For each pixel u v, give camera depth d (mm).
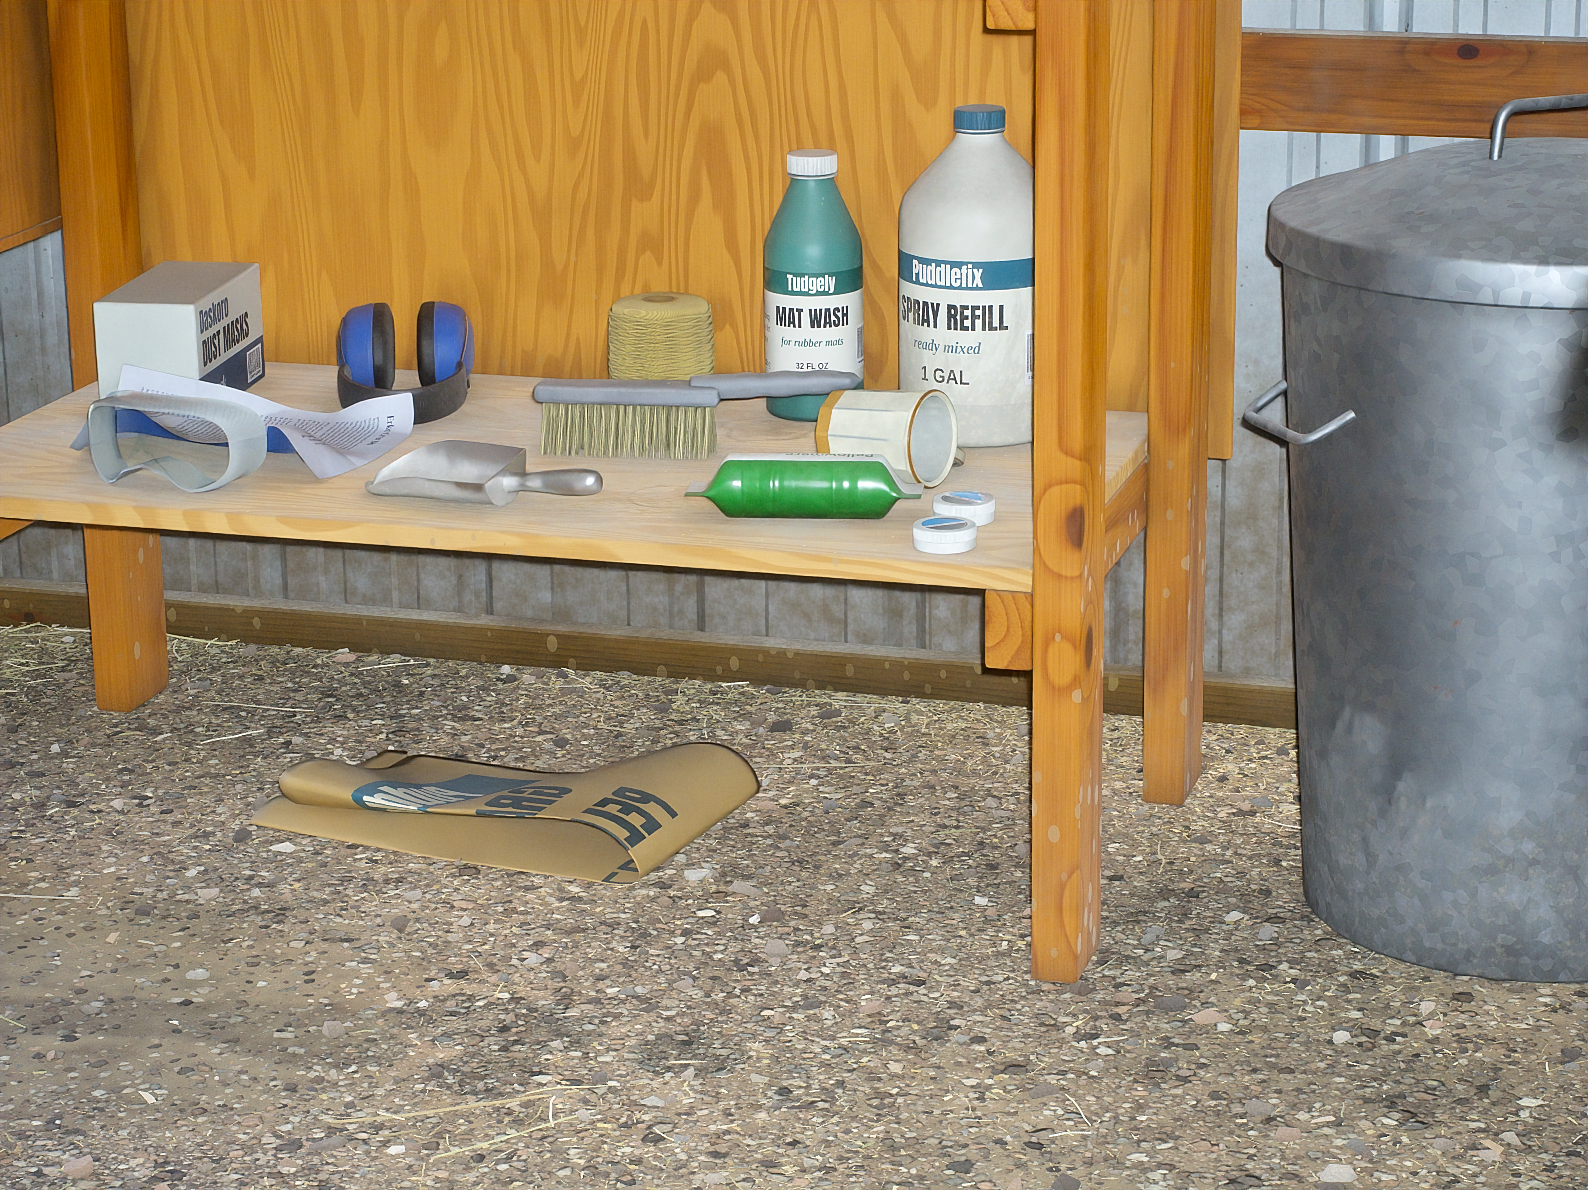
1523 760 2854
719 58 3343
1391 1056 2792
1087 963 2958
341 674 3731
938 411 3091
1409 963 2966
